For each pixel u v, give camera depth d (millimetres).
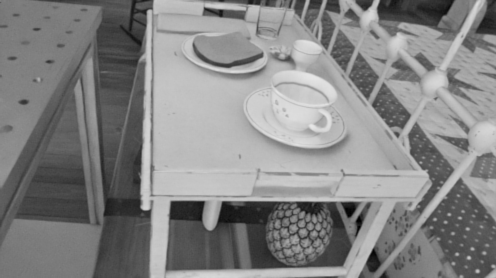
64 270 878
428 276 647
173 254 616
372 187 422
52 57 496
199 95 566
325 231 560
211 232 660
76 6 650
